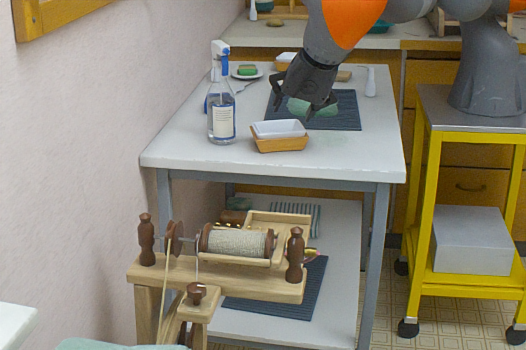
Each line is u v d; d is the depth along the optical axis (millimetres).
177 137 1558
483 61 1566
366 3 1062
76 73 1146
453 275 1714
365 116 1546
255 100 1766
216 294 1074
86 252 1222
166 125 1649
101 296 1306
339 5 1089
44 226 1054
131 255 1468
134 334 1524
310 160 1334
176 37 1739
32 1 938
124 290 1437
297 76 1264
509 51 1532
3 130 923
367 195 2088
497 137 1501
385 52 2045
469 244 1686
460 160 2015
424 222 1656
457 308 1872
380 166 1257
